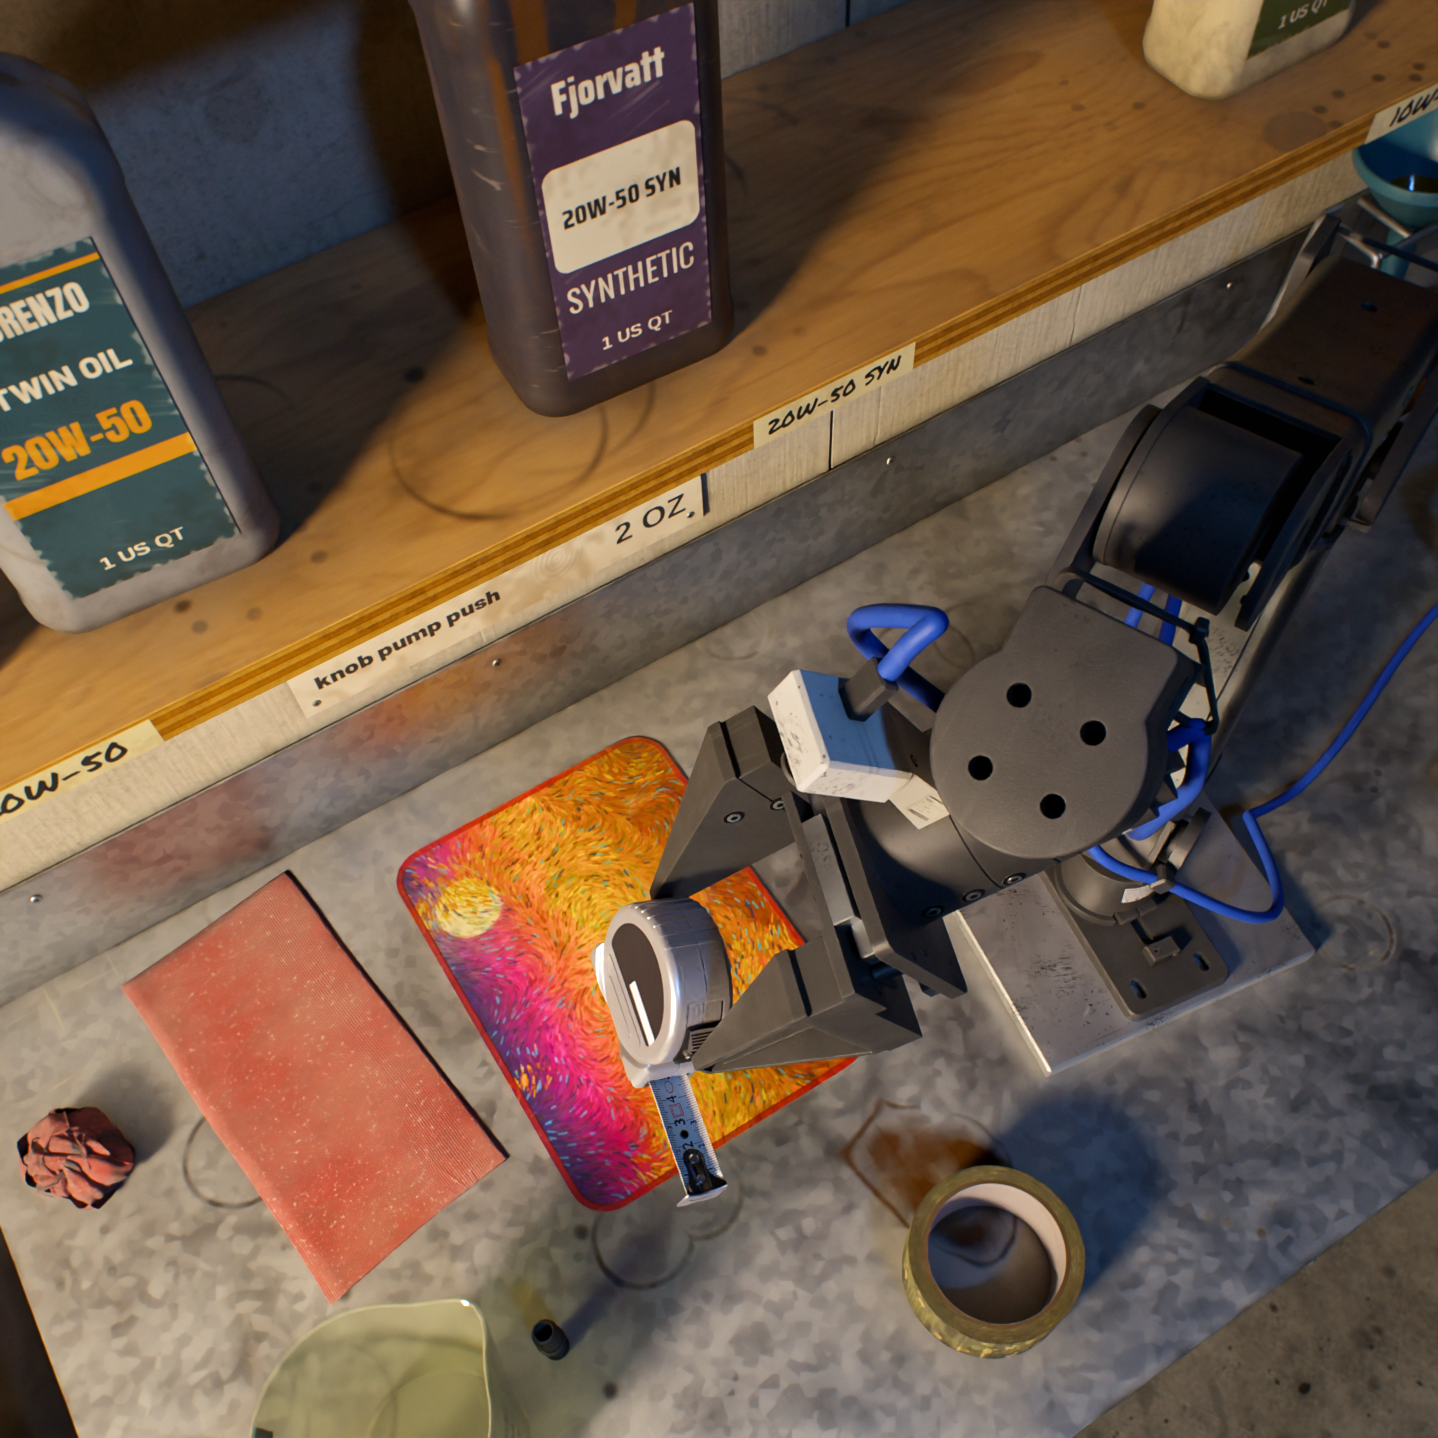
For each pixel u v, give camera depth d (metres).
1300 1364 1.661
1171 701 0.410
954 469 1.104
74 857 0.888
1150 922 0.933
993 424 1.086
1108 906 0.918
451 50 0.466
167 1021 0.948
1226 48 0.668
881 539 1.123
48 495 0.501
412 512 0.586
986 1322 0.790
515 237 0.526
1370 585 1.088
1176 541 0.445
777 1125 0.901
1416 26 0.717
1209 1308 0.838
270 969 0.964
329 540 0.581
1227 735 0.763
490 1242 0.873
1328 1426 1.628
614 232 0.542
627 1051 0.575
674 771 1.028
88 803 0.867
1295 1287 1.703
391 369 0.627
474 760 1.042
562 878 0.990
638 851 0.998
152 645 0.558
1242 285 1.132
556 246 0.534
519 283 0.545
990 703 0.393
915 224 0.660
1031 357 1.059
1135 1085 0.905
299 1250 0.873
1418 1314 1.683
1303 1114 0.892
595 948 0.588
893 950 0.458
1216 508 0.437
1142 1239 0.859
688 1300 0.852
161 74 0.572
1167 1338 0.831
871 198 0.669
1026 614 0.388
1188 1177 0.876
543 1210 0.881
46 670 0.554
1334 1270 1.710
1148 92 0.700
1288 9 0.665
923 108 0.700
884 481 1.064
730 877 0.985
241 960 0.967
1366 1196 0.866
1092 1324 0.836
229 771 0.915
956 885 0.480
